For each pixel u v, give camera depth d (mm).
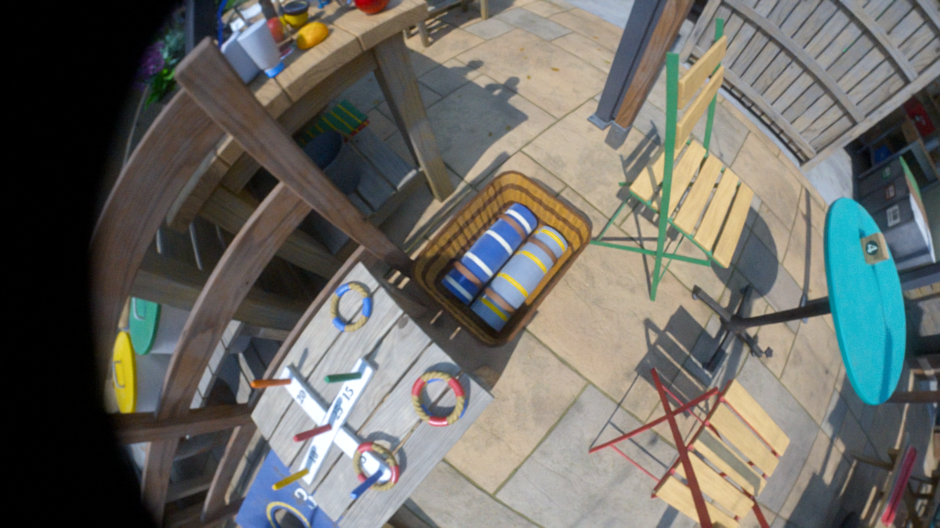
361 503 434
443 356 567
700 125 1492
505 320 919
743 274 1261
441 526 769
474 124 1216
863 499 1051
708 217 724
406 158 1115
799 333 1246
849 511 1012
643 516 898
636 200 1247
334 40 298
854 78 882
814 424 1130
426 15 387
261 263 338
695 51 1536
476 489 840
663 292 1154
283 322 535
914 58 466
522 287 924
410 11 352
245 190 751
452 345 965
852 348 403
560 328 1047
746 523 933
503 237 947
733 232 730
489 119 1236
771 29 1044
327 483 426
